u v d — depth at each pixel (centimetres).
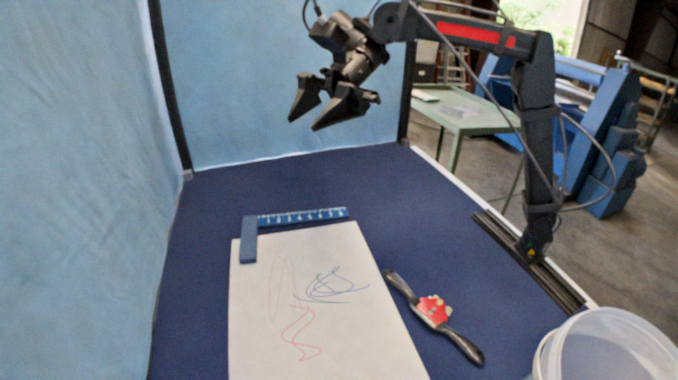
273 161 93.0
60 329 19.7
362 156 97.2
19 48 16.5
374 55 42.4
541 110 37.5
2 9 13.2
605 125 177.6
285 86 83.8
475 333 42.8
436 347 41.1
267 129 88.9
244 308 46.4
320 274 53.9
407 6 35.6
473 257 58.0
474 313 46.2
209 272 52.7
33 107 19.6
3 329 12.4
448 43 36.3
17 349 13.1
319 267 55.4
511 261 56.6
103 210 33.8
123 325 31.8
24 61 17.5
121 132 42.3
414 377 37.0
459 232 64.9
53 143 23.3
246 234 60.3
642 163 179.0
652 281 136.3
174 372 34.9
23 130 18.1
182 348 38.6
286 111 88.6
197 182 81.3
